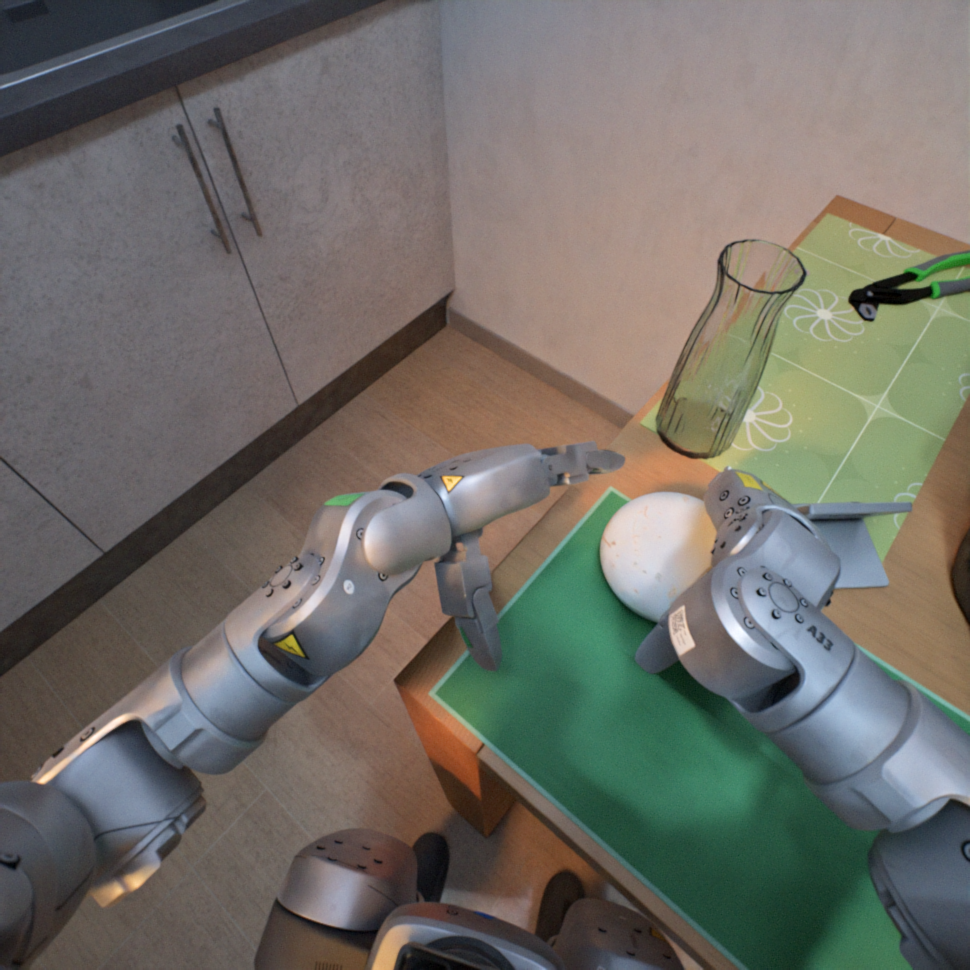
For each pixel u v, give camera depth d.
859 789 0.253
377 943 0.403
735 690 0.286
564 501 0.599
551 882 1.043
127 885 0.288
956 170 0.819
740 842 0.436
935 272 0.798
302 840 1.091
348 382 1.625
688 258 1.175
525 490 0.392
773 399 0.671
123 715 0.300
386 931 0.406
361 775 1.152
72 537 1.161
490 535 1.444
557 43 1.066
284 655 0.348
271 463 1.558
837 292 0.774
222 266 1.106
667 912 0.413
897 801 0.248
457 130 1.342
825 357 0.708
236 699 0.303
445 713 0.487
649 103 1.030
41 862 0.205
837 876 0.424
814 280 0.787
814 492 0.603
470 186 1.426
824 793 0.268
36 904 0.196
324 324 1.386
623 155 1.124
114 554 1.313
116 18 1.130
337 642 0.312
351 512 0.332
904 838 0.267
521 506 0.393
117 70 0.812
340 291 1.370
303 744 1.183
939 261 0.787
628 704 0.490
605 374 1.544
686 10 0.905
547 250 1.400
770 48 0.867
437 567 0.404
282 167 1.093
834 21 0.802
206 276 1.091
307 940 0.441
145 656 1.278
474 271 1.616
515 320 1.638
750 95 0.922
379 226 1.356
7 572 1.093
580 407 1.666
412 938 0.403
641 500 0.536
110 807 0.287
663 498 0.532
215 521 1.462
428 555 0.356
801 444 0.636
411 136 1.287
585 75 1.071
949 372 0.696
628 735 0.477
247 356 1.262
